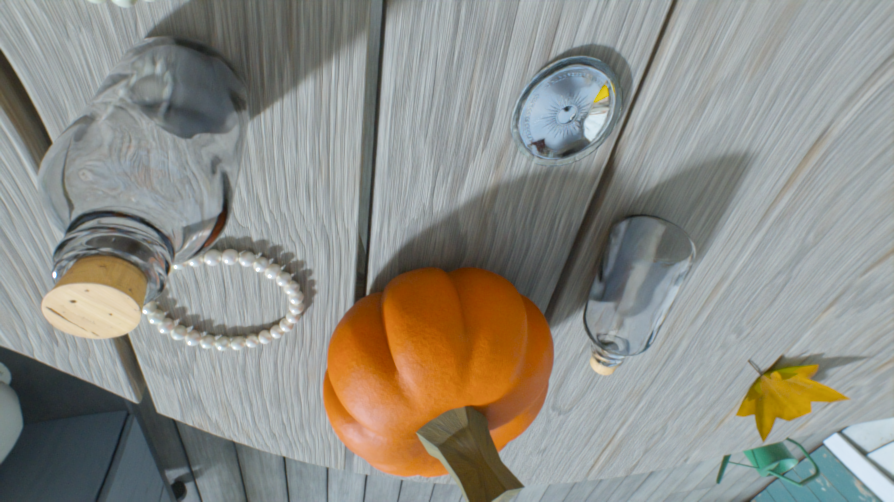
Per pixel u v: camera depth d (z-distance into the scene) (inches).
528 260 10.09
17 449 41.41
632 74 7.83
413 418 8.18
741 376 15.56
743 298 12.69
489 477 7.79
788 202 10.63
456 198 8.67
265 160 7.46
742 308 12.99
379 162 7.91
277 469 68.01
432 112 7.52
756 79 8.39
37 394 40.88
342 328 8.53
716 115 8.70
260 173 7.58
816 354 15.63
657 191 9.60
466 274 8.80
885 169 10.56
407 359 7.81
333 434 12.73
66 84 6.24
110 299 3.58
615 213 9.74
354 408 8.19
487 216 9.09
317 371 10.95
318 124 7.26
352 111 7.24
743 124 8.97
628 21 7.25
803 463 110.39
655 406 15.62
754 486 118.90
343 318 8.80
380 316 8.43
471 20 6.77
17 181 6.91
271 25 6.28
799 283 12.79
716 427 18.06
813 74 8.58
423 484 80.59
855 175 10.50
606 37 7.34
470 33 6.88
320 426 12.37
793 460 88.43
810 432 19.94
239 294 9.05
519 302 8.63
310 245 8.66
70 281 3.46
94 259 3.67
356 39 6.61
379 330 8.23
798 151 9.70
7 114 6.39
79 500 38.96
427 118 7.56
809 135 9.49
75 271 3.56
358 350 8.07
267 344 10.06
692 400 15.92
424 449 9.02
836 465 104.58
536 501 95.81
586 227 10.06
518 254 9.92
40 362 38.75
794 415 16.73
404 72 7.03
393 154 7.84
